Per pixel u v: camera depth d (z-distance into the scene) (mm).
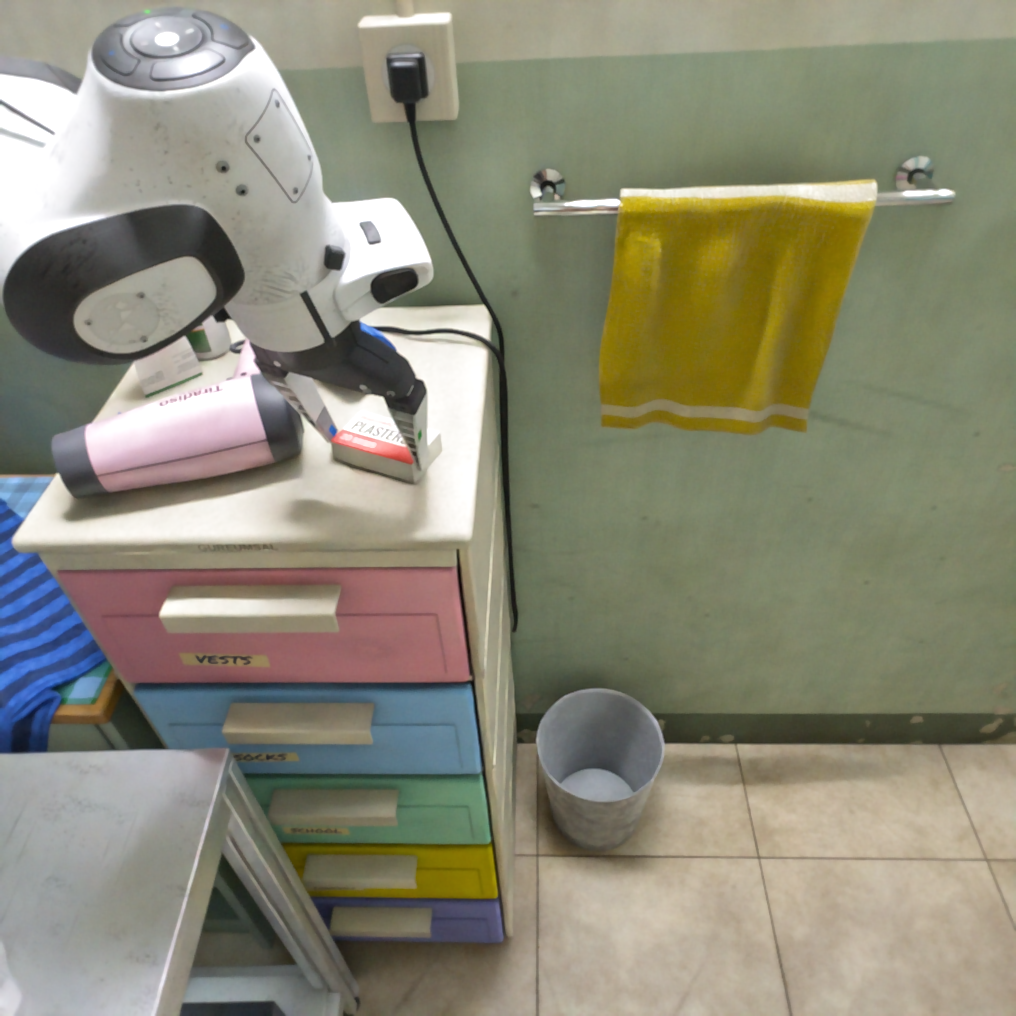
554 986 1281
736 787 1516
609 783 1529
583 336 959
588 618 1328
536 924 1352
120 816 721
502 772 1071
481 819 978
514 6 725
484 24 736
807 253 801
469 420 746
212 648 747
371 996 1281
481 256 892
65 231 358
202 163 367
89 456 640
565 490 1131
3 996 607
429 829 996
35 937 647
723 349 884
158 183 366
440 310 904
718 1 718
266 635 731
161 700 814
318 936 1076
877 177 820
